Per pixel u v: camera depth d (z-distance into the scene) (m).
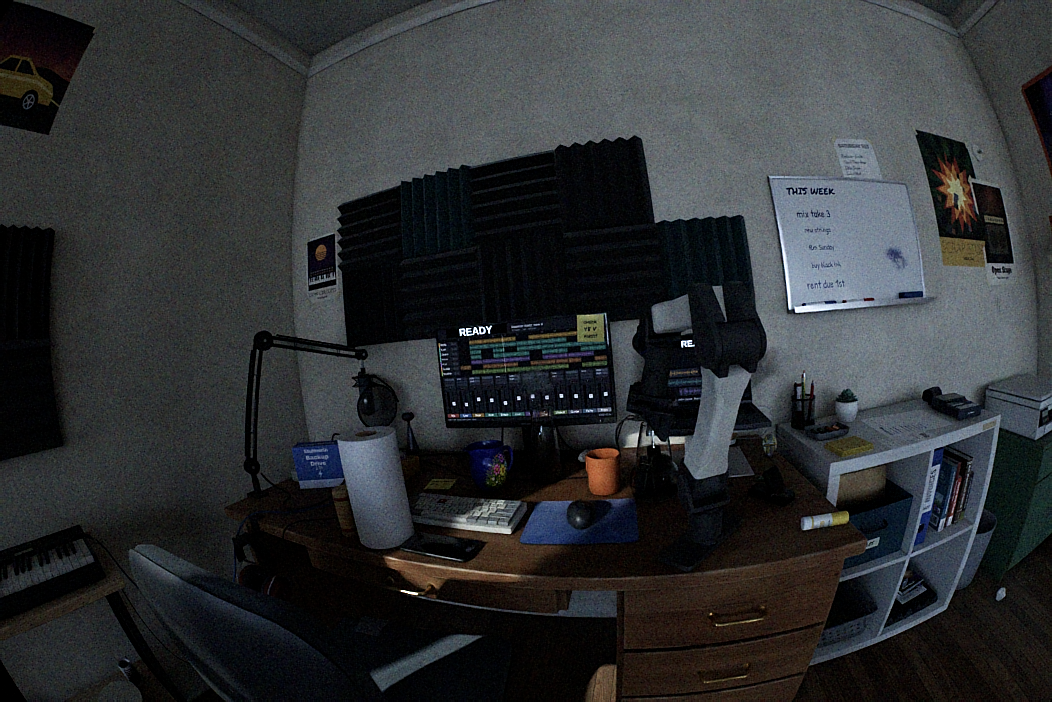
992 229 0.797
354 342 1.426
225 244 1.145
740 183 1.107
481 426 1.178
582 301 1.204
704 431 0.559
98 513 0.503
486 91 1.281
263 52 1.154
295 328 1.531
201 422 0.997
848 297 1.028
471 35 1.282
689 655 0.529
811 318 1.077
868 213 0.985
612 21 1.155
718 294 0.546
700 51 1.093
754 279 1.118
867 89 0.932
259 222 1.317
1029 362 0.742
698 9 1.072
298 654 0.208
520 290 1.265
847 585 0.924
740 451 0.984
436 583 0.631
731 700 0.509
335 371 1.484
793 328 1.094
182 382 0.937
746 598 0.505
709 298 0.507
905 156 0.920
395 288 1.349
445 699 0.509
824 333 1.067
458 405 1.190
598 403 1.094
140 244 0.762
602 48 1.174
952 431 0.618
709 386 0.530
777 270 1.097
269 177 1.350
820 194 1.029
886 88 0.903
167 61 0.677
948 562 0.647
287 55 1.283
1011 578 0.410
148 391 0.792
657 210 1.176
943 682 0.307
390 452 0.695
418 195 1.326
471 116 1.298
